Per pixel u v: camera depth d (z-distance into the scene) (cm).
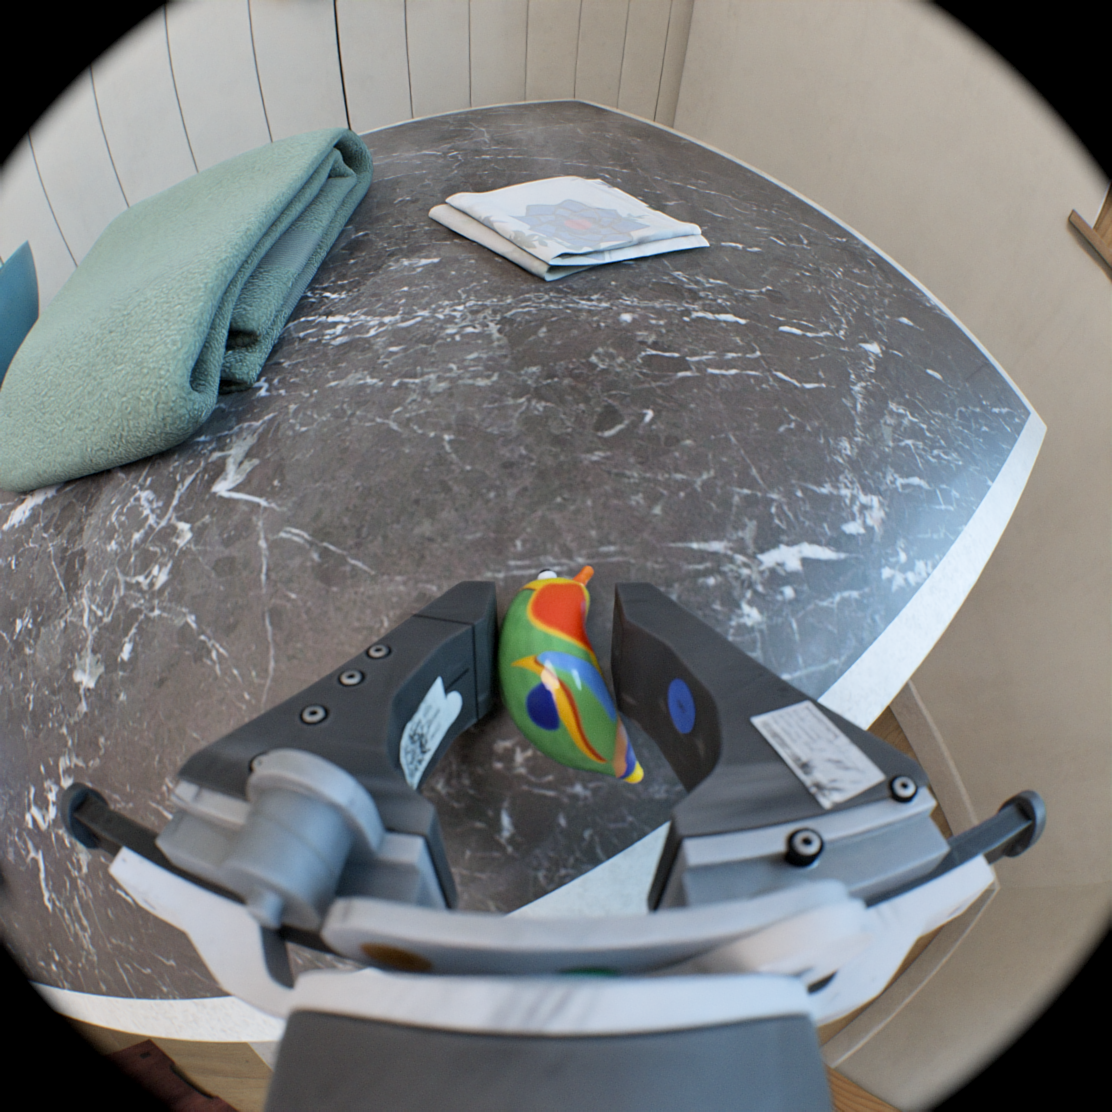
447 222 22.9
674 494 16.0
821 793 5.3
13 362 12.3
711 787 5.7
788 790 5.5
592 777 12.2
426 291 20.5
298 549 14.6
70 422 12.8
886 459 17.5
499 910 10.5
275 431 16.7
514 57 39.2
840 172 42.4
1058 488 35.5
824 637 14.0
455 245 22.5
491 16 30.8
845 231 28.8
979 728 61.1
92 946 6.4
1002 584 50.5
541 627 10.8
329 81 31.4
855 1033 45.1
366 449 16.4
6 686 10.7
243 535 14.8
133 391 12.6
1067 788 37.1
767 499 16.1
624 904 10.7
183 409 13.6
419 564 14.6
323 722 6.8
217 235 14.3
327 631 13.6
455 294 20.3
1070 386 27.8
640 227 22.4
